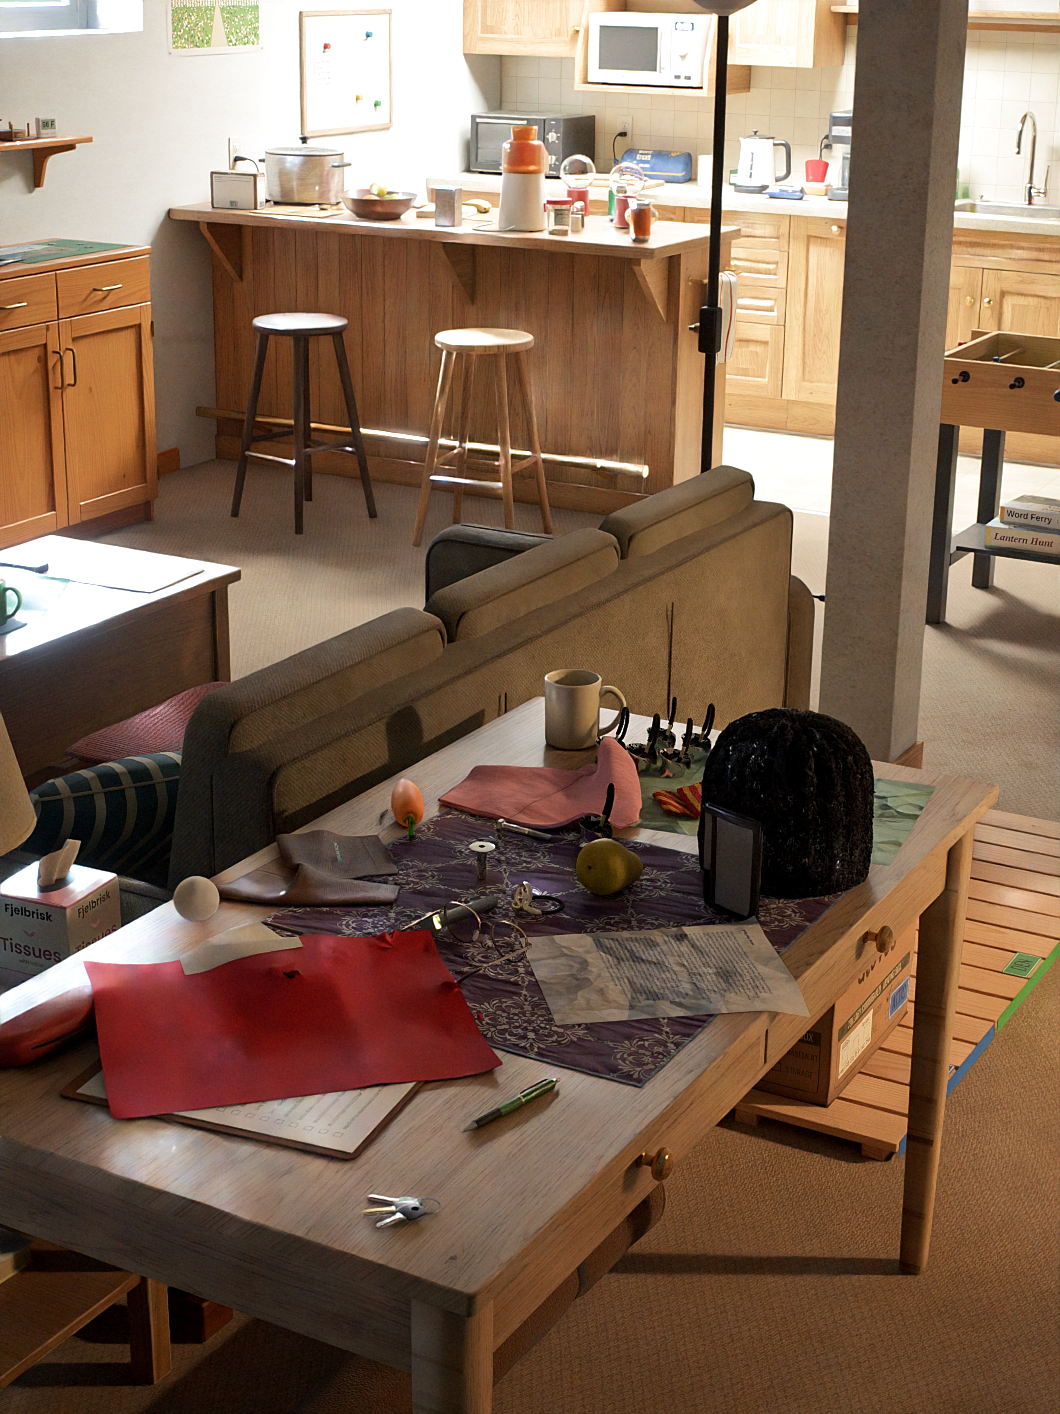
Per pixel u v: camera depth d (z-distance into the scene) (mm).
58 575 4970
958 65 4606
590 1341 3042
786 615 4369
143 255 7039
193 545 7035
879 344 4722
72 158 7261
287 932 2514
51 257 6752
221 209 7692
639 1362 2998
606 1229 2169
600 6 8973
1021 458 8357
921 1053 3094
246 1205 1968
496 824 2833
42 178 7108
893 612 4880
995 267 8134
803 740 2602
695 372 7338
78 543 5253
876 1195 3412
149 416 7183
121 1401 2897
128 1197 2014
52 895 2665
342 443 7269
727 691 4154
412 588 6601
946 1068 3116
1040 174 8526
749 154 8703
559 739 3097
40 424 6746
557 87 9424
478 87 9400
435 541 4792
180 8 7603
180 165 7756
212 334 8085
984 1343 3048
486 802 2887
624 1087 2185
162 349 7847
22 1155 2069
